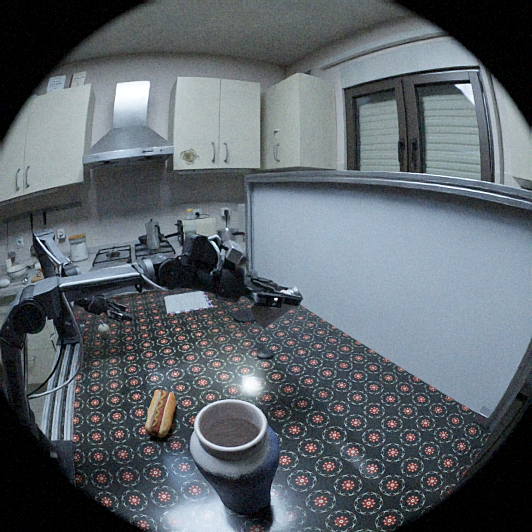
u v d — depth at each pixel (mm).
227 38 1451
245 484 250
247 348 895
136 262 1466
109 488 308
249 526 288
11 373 242
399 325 745
